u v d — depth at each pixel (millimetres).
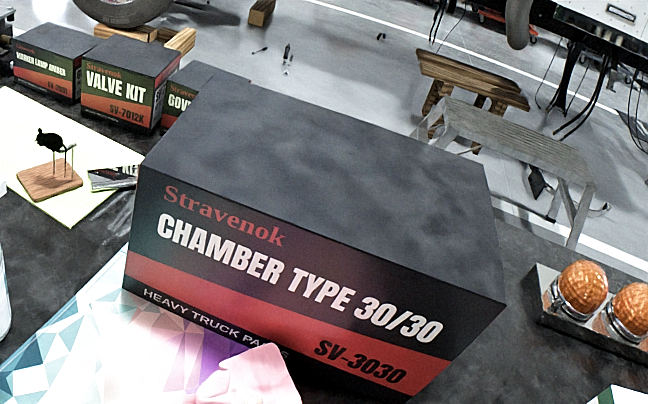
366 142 480
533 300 445
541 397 326
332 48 3476
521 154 1460
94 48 897
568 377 331
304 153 468
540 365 363
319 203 402
